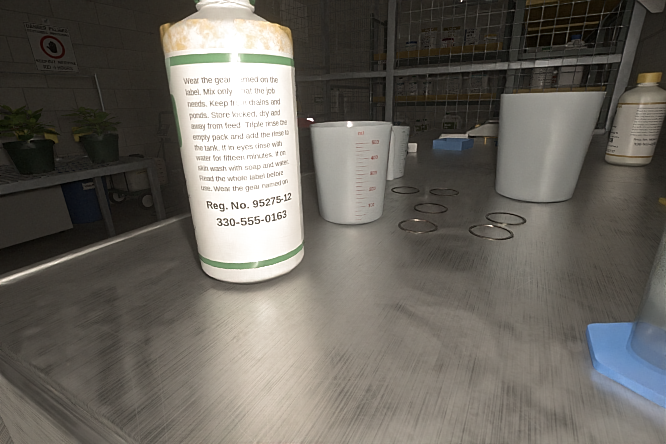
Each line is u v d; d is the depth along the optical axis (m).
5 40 2.876
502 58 3.017
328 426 0.153
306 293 0.259
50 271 0.305
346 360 0.191
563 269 0.285
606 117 1.396
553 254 0.312
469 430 0.149
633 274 0.274
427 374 0.180
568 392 0.167
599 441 0.143
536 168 0.443
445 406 0.161
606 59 1.331
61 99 3.279
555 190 0.447
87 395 0.173
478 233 0.364
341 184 0.375
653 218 0.394
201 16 0.214
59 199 2.873
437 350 0.197
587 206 0.442
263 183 0.244
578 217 0.404
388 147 0.383
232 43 0.210
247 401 0.167
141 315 0.237
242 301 0.251
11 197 2.597
